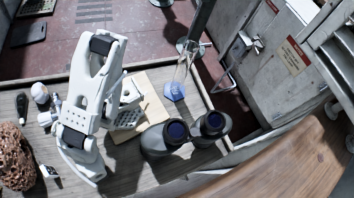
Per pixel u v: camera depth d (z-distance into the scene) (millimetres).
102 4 1575
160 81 451
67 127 146
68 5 1360
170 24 1804
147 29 1629
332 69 225
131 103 312
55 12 1234
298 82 665
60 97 293
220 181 140
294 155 181
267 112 825
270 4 761
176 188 514
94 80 182
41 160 183
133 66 428
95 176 171
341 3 193
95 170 174
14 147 128
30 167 143
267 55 793
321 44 225
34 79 262
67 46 1121
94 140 165
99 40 197
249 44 864
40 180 156
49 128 236
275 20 732
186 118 413
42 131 221
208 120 260
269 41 774
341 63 208
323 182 164
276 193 141
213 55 1764
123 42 232
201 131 277
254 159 170
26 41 893
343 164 192
